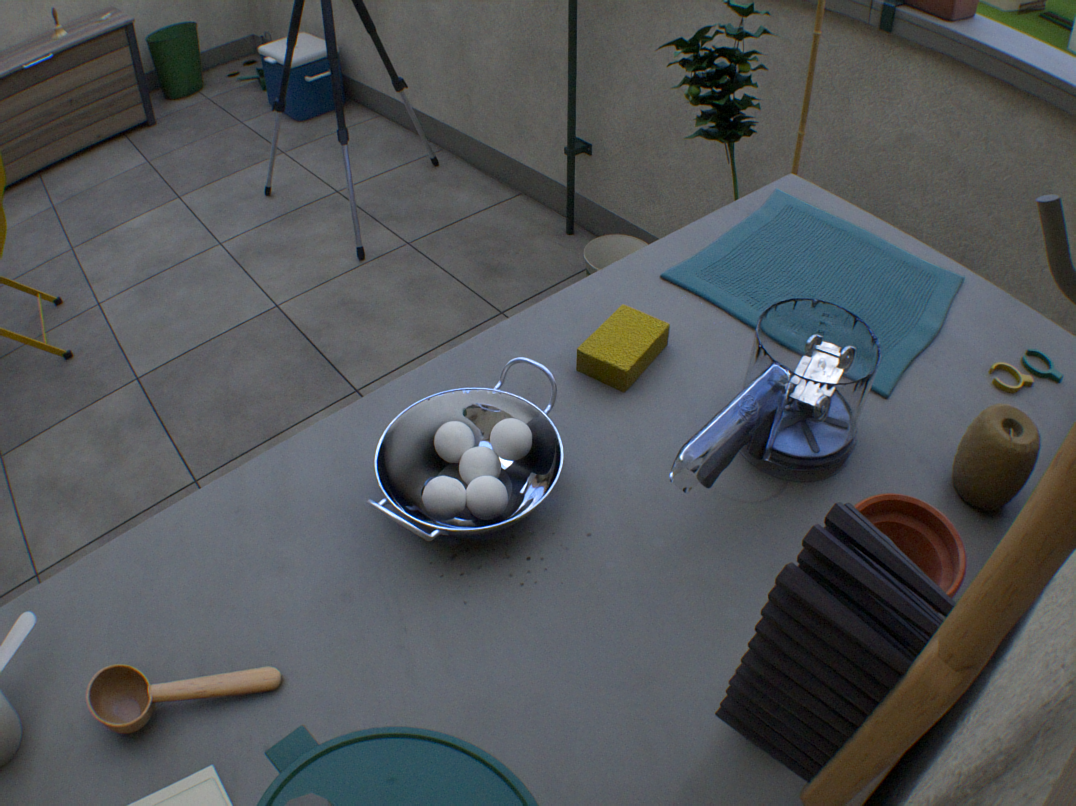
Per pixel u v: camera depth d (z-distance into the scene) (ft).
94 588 1.859
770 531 2.004
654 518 2.047
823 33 4.961
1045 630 1.084
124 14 10.075
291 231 8.468
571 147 7.537
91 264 8.214
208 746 1.565
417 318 7.276
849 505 0.855
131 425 6.306
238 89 11.924
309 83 10.387
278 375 6.743
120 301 7.642
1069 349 2.535
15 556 5.244
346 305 7.444
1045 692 0.756
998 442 1.854
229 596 1.866
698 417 2.309
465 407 2.223
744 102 4.468
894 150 5.004
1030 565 0.550
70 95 9.833
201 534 2.005
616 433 2.268
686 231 3.041
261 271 7.917
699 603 1.855
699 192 6.780
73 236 8.727
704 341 2.558
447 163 9.515
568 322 2.632
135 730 1.528
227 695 1.632
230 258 8.124
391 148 9.882
